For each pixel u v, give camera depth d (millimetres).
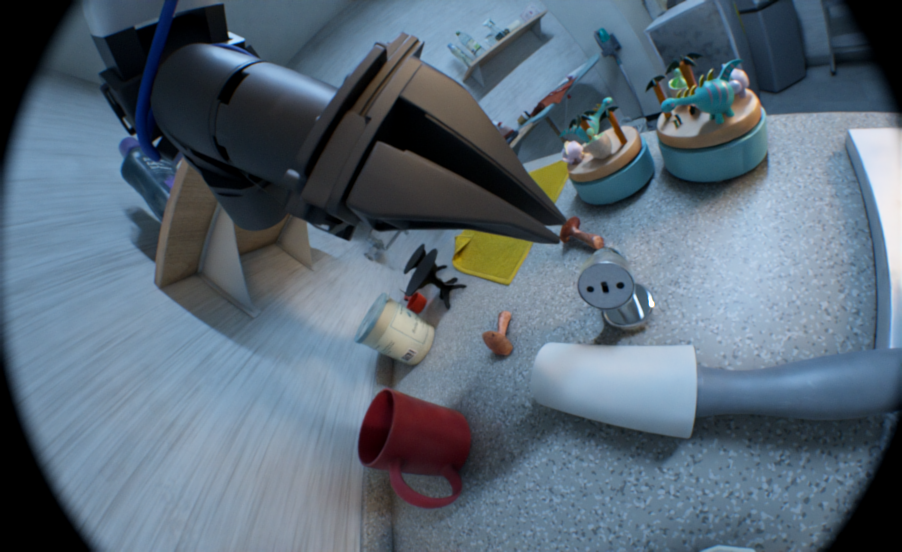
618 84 1239
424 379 310
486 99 1208
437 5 875
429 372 312
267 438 152
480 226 93
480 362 242
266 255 412
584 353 112
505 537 84
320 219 54
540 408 148
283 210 128
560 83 1151
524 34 1069
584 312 174
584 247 220
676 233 131
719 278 87
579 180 226
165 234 128
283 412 196
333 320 440
